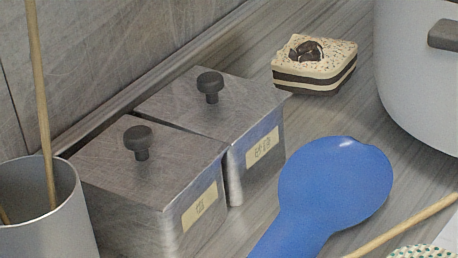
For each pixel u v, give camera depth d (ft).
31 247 1.598
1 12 1.813
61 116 2.080
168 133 2.048
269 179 2.246
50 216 1.585
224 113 2.107
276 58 2.602
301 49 2.588
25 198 1.833
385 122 2.443
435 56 2.008
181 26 2.445
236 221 2.098
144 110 2.161
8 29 1.845
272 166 2.220
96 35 2.116
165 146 1.996
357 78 2.696
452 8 1.897
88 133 2.090
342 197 2.119
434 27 1.883
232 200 2.125
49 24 1.955
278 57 2.605
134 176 1.896
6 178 1.781
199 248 1.995
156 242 1.888
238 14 2.635
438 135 2.136
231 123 2.060
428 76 2.062
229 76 2.282
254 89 2.203
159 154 1.967
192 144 1.992
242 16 2.623
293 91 2.626
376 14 2.272
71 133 2.082
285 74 2.581
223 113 2.108
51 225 1.596
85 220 1.707
